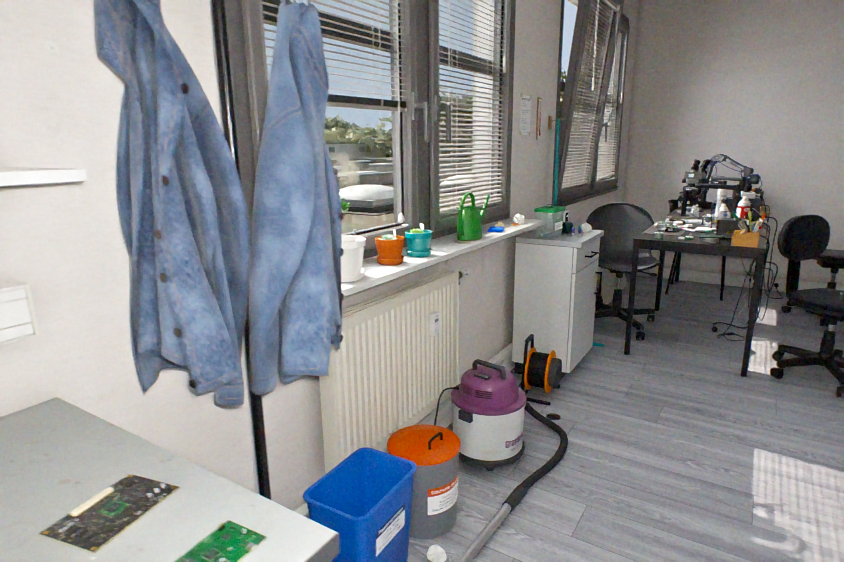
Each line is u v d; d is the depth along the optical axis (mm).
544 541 1783
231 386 1069
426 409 2185
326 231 1078
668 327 3843
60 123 1037
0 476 824
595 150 4047
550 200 3487
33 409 1036
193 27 1246
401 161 2049
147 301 993
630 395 2811
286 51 994
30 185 1008
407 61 1951
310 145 1021
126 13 911
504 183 2804
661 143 5036
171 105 914
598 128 4001
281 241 1030
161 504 755
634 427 2494
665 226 3442
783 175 4584
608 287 4491
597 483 2085
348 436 1765
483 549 1751
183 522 718
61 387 1097
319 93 1055
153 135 916
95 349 1145
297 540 683
